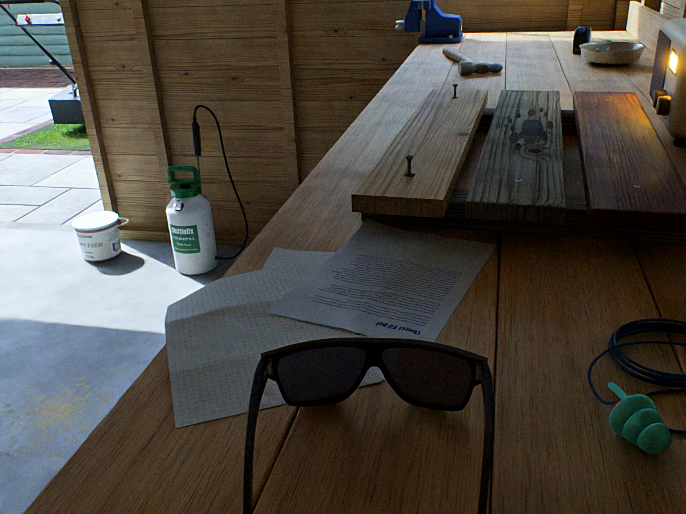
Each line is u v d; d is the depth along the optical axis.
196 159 2.803
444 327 0.534
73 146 4.535
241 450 0.413
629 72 1.467
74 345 2.205
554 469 0.386
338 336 0.525
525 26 2.280
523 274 0.611
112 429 0.436
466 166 0.908
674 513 0.353
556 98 1.034
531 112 0.957
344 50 2.459
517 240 0.680
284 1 2.387
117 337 2.239
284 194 2.780
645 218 0.604
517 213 0.636
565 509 0.359
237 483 0.387
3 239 3.074
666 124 0.956
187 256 2.605
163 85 2.689
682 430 0.408
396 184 0.699
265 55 2.536
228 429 0.432
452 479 0.383
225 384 0.476
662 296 0.563
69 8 2.588
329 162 0.952
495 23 2.298
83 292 2.551
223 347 0.518
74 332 2.281
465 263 0.636
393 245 0.680
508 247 0.666
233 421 0.439
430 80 1.478
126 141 2.843
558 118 0.920
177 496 0.380
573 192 0.799
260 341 0.524
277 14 2.413
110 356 2.135
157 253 2.853
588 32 1.696
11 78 7.322
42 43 7.839
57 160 4.245
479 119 0.996
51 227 3.184
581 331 0.519
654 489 0.369
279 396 0.460
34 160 4.270
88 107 2.762
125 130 2.820
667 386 0.450
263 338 0.528
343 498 0.373
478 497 0.370
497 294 0.639
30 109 5.740
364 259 0.652
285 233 0.723
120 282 2.615
